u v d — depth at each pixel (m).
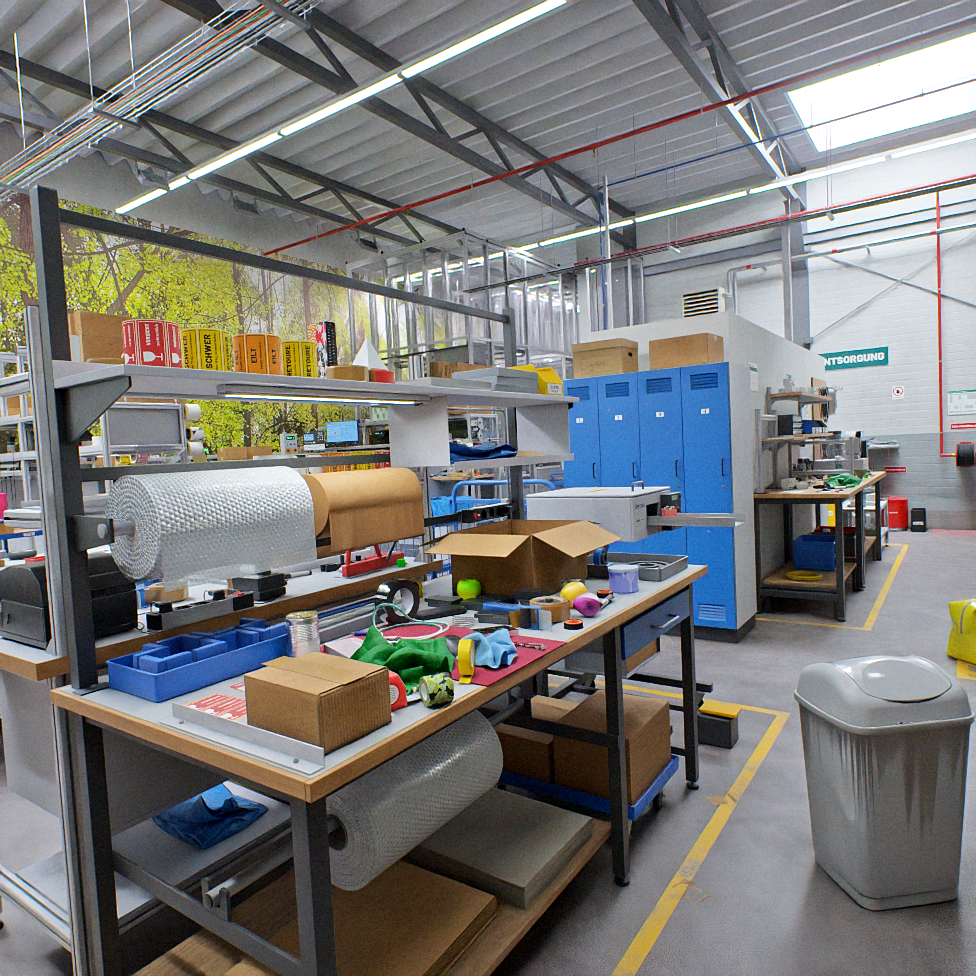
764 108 7.680
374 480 1.932
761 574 5.384
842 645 4.214
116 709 1.342
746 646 4.292
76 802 1.616
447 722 1.258
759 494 4.966
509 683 1.431
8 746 1.990
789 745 2.896
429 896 1.688
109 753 1.718
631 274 10.905
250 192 7.931
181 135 7.747
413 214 10.295
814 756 2.033
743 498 4.478
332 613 1.924
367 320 11.774
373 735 1.155
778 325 9.712
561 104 7.405
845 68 6.945
